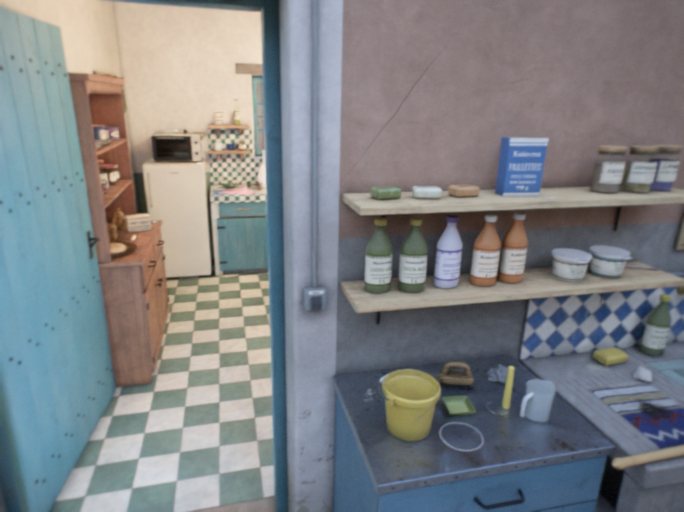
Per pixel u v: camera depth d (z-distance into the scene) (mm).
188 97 4914
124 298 2900
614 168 1562
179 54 4775
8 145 1872
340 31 1367
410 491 1275
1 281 1800
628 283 1649
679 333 2053
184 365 3325
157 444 2575
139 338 3000
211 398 2969
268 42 1548
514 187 1515
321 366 1697
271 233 1747
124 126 3491
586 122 1647
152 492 2268
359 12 1363
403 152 1524
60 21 2955
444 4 1413
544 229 1743
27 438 1965
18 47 1972
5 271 1828
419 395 1484
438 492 1300
